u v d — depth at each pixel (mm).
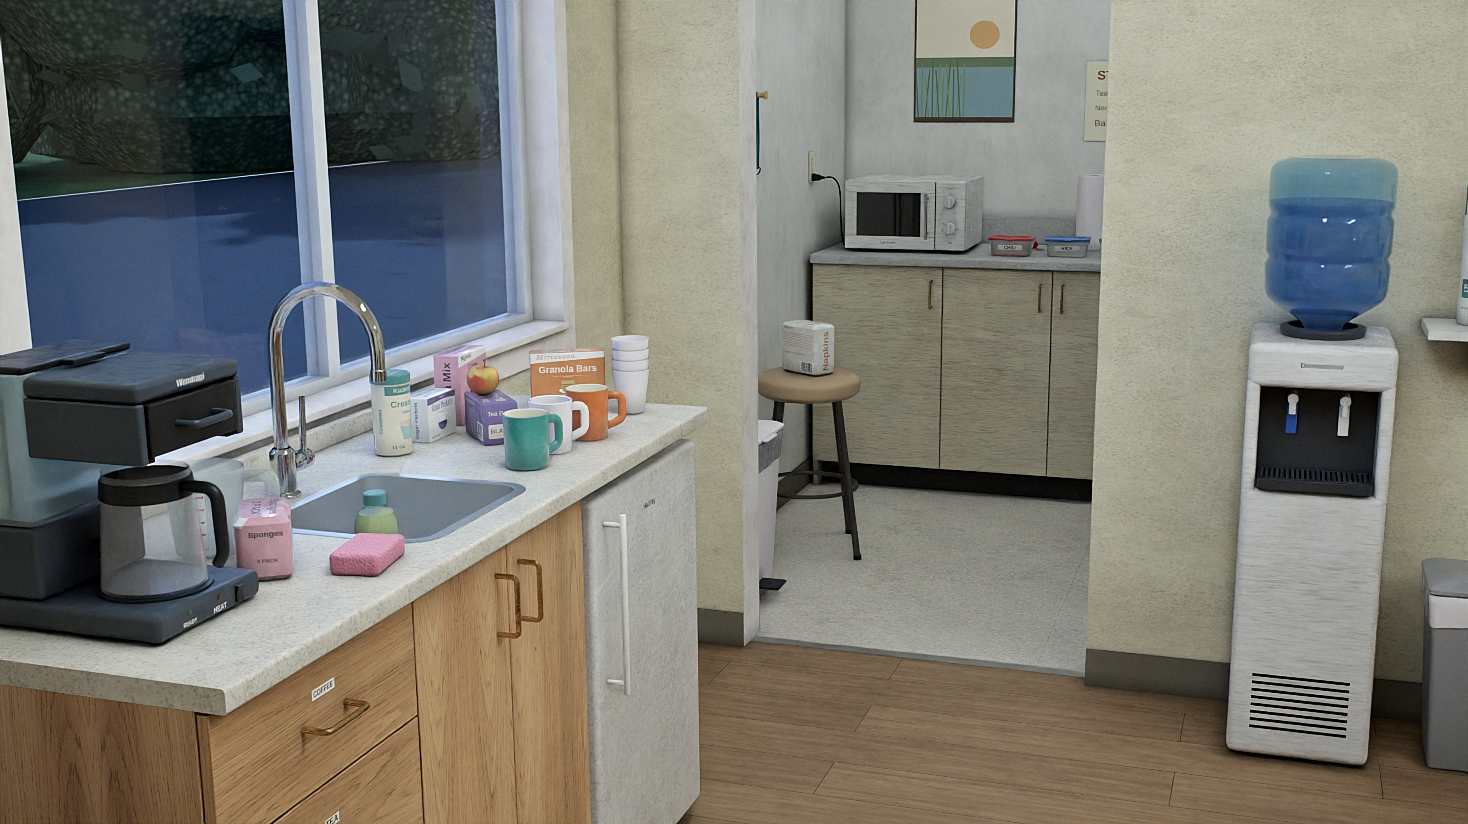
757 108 5177
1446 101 3638
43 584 1994
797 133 5850
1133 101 3857
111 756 1889
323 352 3187
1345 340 3560
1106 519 4085
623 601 2888
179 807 1871
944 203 5926
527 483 2710
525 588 2601
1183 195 3864
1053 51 6156
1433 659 3609
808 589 4980
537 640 2656
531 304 4037
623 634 2902
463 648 2411
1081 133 6184
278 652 1929
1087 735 3873
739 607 4470
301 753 2017
